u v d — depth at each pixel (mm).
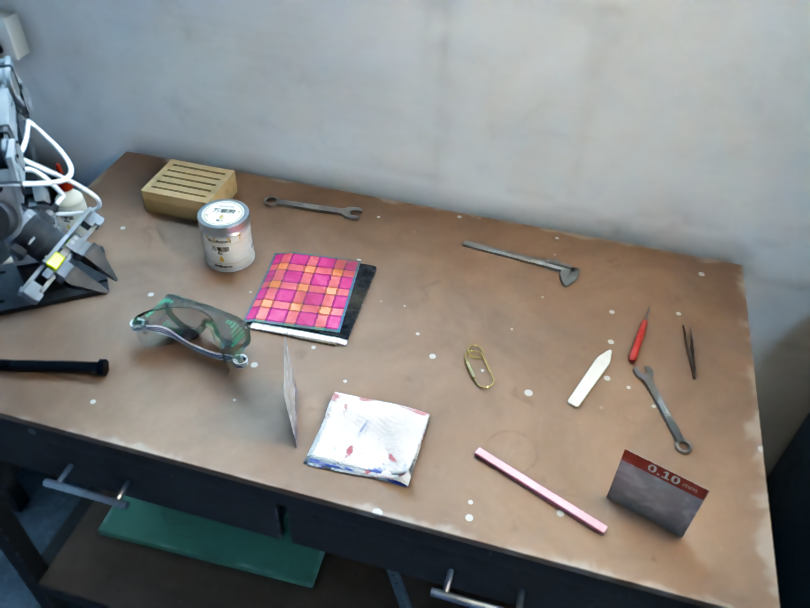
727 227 1333
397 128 1387
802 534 1325
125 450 1018
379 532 992
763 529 944
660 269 1335
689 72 1171
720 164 1258
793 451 1448
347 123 1410
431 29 1241
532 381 1122
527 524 939
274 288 1250
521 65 1239
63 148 1661
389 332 1192
